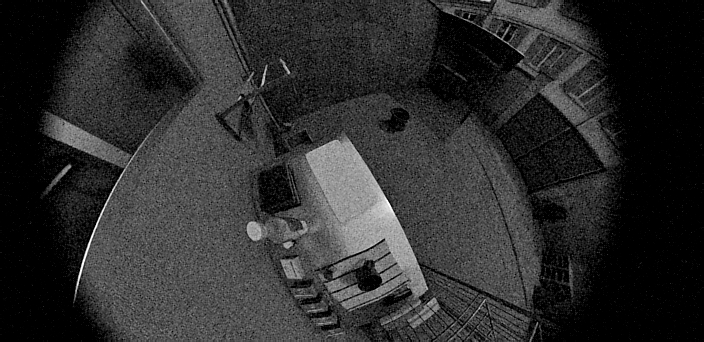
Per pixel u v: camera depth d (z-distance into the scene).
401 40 1.067
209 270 0.073
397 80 1.985
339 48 1.143
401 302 0.163
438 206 1.035
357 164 0.517
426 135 1.558
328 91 1.771
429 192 1.152
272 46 0.795
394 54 1.366
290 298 0.215
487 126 1.534
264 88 0.403
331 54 1.204
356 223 0.404
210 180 0.247
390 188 1.267
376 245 0.349
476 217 0.705
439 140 1.487
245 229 0.318
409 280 0.226
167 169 0.077
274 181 0.449
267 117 1.341
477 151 1.232
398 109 1.566
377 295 0.218
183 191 0.117
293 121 1.938
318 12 0.559
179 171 0.118
